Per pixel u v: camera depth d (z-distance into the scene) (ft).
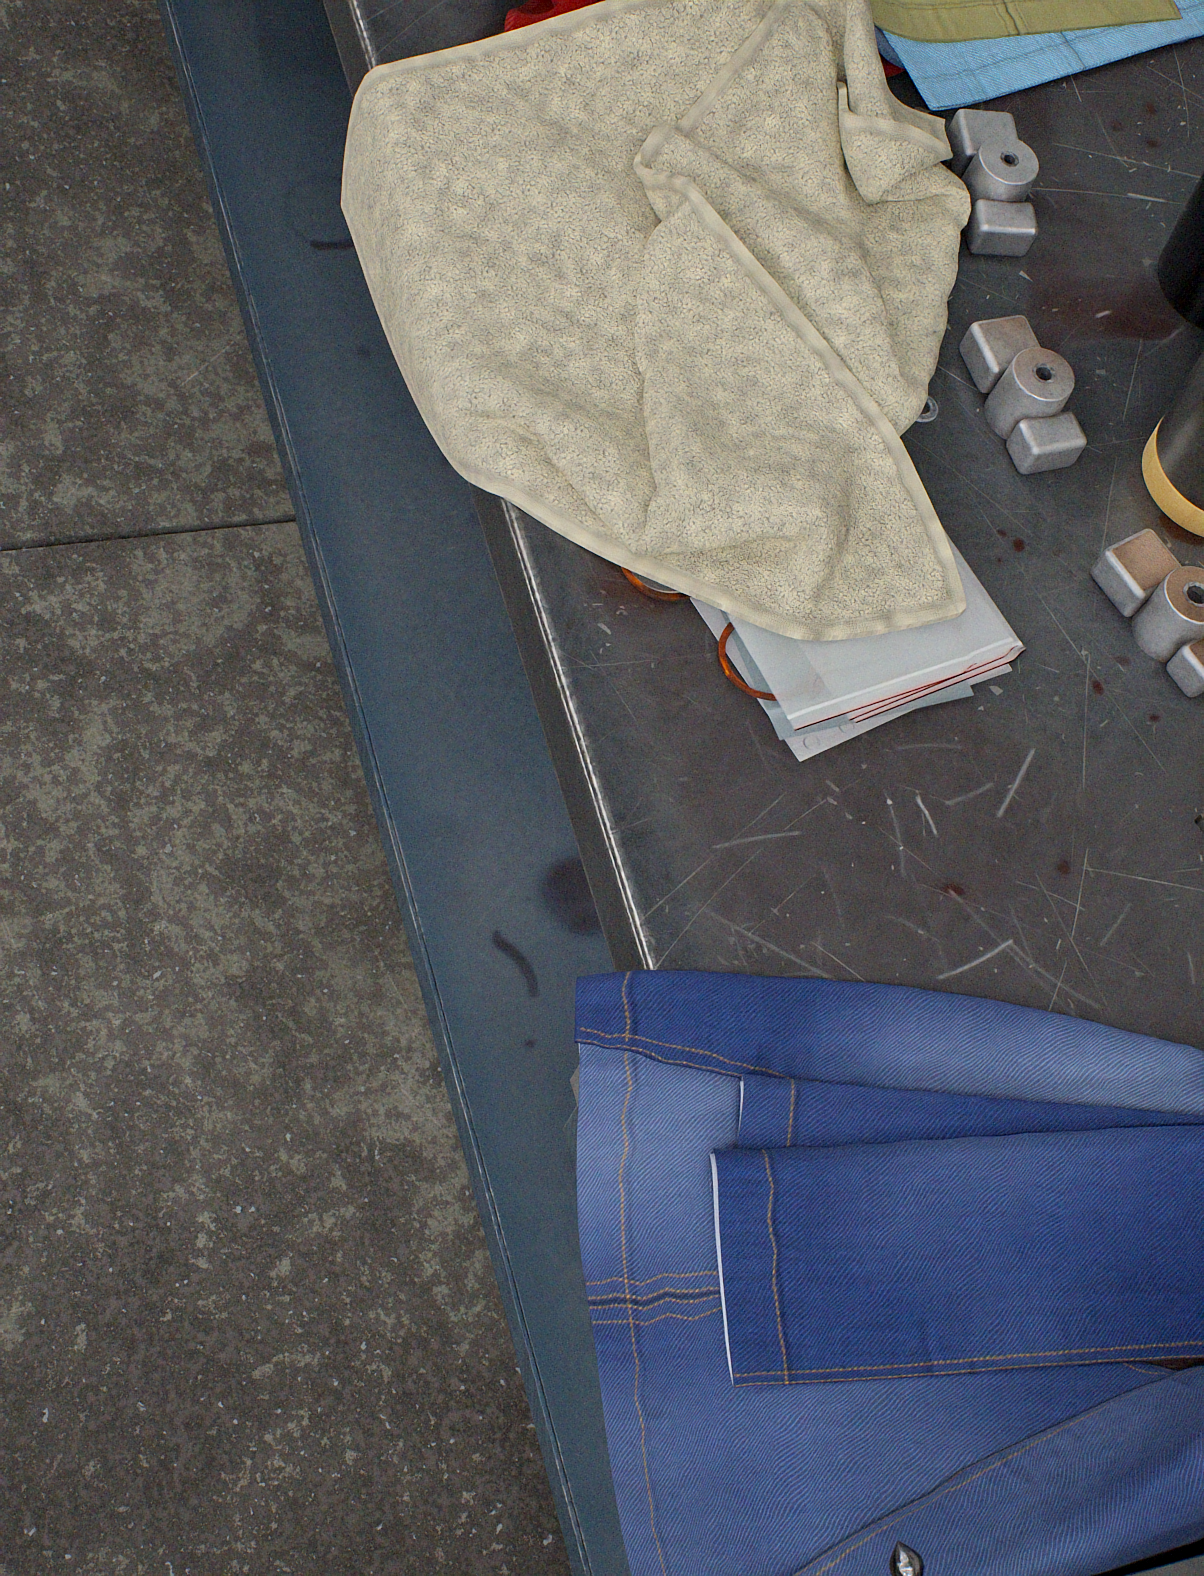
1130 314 4.165
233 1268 5.986
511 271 3.874
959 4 4.385
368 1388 5.927
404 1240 6.118
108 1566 5.607
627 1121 3.297
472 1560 5.798
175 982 6.296
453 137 3.963
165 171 7.523
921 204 4.116
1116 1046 3.456
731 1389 3.150
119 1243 5.950
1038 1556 2.952
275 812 6.589
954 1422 3.144
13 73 7.559
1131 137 4.365
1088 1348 3.235
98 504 6.912
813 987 3.385
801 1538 3.063
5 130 7.451
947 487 3.896
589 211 3.928
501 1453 5.929
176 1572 5.634
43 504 6.870
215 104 6.747
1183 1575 2.974
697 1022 3.316
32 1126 6.035
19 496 6.864
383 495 6.274
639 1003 3.320
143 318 7.248
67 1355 5.800
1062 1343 3.229
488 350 3.778
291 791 6.630
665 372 3.780
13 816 6.407
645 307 3.849
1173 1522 2.994
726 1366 3.160
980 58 4.342
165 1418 5.785
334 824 6.614
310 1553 5.720
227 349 7.267
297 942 6.427
